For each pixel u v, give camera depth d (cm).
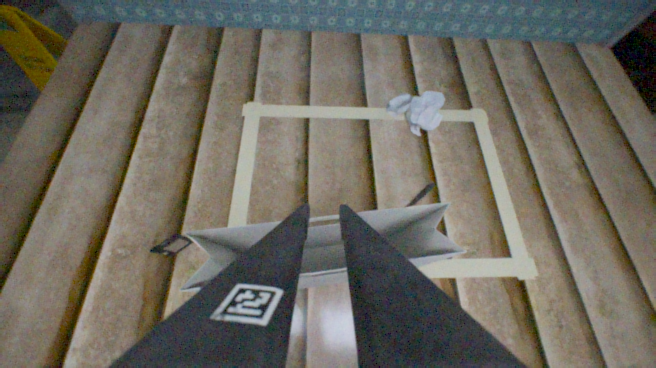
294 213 14.7
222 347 5.6
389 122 69.5
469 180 63.9
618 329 52.4
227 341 5.7
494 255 56.9
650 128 74.3
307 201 59.2
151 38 76.3
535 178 65.3
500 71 79.8
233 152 63.0
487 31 83.0
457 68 79.2
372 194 60.9
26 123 62.7
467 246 57.3
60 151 60.4
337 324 49.7
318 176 61.9
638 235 60.9
